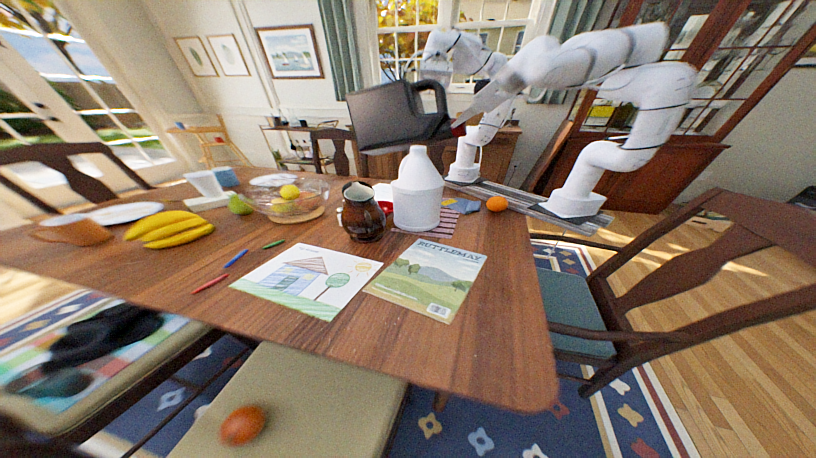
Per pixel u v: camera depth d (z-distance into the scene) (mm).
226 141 3022
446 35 684
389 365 383
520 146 2611
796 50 1476
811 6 1551
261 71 2760
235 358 888
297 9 2261
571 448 781
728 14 1446
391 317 466
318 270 585
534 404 336
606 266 863
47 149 1029
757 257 1727
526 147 2602
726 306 1321
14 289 1406
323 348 408
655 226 727
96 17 2317
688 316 1259
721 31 1498
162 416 852
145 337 688
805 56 1689
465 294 515
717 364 1034
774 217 480
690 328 522
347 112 2840
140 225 663
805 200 2018
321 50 2451
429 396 914
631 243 788
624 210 2390
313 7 2219
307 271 581
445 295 512
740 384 962
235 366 1010
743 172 2263
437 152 1387
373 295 516
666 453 771
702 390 942
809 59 1694
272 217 822
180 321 741
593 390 837
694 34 1694
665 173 2050
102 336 650
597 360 682
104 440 793
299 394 566
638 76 490
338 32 2215
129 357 642
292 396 562
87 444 783
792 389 947
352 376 603
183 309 480
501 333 436
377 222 641
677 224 687
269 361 635
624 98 535
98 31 2355
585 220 749
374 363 386
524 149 2622
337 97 2675
